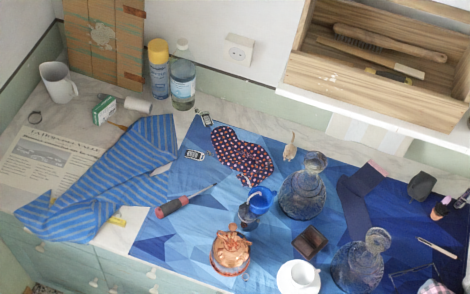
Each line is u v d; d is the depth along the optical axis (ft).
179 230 4.977
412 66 4.171
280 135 5.658
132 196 5.093
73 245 5.378
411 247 5.058
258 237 4.998
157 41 5.244
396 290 4.684
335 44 4.176
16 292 6.981
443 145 3.882
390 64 4.117
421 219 5.231
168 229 4.974
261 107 5.782
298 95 3.982
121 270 5.508
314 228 5.035
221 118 5.722
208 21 5.016
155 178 5.238
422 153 5.490
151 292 5.430
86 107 5.668
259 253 4.911
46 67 5.480
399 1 3.495
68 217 4.922
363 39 4.140
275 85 5.421
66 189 5.106
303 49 4.183
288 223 5.100
